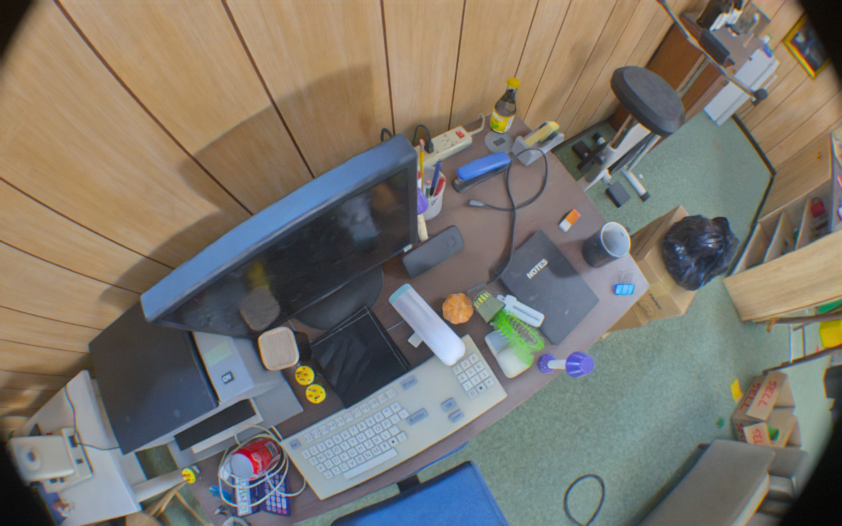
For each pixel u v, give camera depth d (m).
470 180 0.714
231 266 0.295
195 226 0.606
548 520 1.041
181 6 0.245
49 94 0.186
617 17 0.741
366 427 0.534
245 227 0.301
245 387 0.441
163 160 0.421
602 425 1.183
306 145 0.626
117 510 0.430
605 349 1.299
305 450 0.516
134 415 0.397
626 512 1.010
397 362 0.594
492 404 0.558
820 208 0.812
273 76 0.436
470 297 0.639
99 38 0.195
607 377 1.256
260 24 0.342
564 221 0.677
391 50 0.524
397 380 0.564
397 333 0.617
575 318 0.610
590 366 0.434
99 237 0.423
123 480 0.476
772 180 1.656
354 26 0.435
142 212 0.468
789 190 1.183
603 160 0.945
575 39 0.768
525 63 0.774
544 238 0.665
